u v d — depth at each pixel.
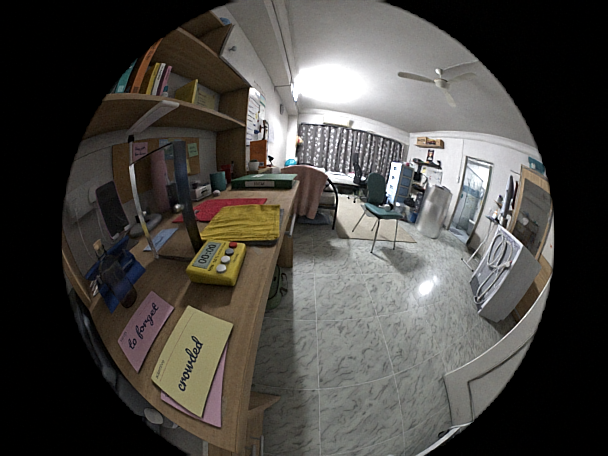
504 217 0.677
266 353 0.603
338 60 0.895
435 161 2.623
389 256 1.476
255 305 0.138
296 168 1.512
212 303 0.128
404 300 0.942
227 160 0.773
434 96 0.866
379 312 0.869
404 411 0.217
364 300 0.971
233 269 0.159
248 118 1.041
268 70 0.942
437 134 2.177
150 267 0.143
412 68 0.535
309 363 0.576
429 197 1.847
